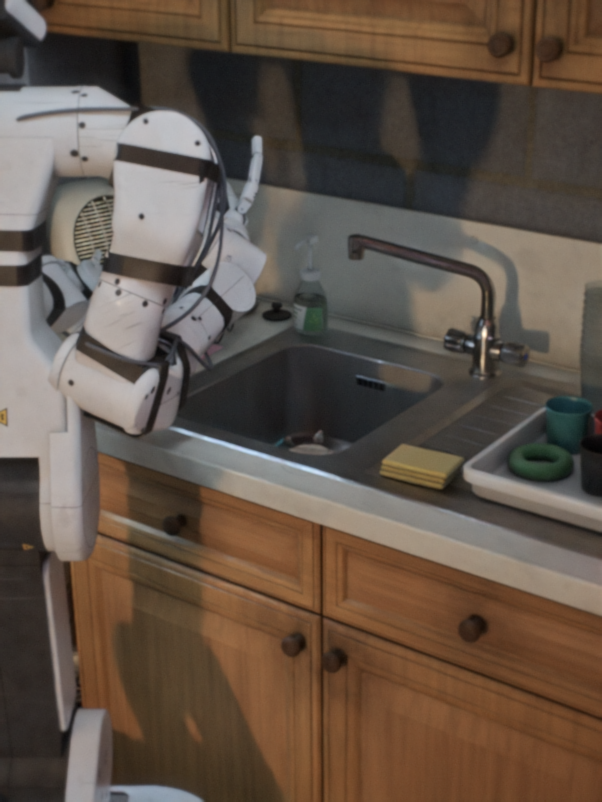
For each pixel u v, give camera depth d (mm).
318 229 2513
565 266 2248
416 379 2312
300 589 2002
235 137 2570
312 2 2009
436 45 1905
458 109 2282
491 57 1863
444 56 1904
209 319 1841
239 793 2232
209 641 2154
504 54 1823
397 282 2450
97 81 2623
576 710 1791
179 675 2223
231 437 2071
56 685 1841
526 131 2224
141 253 1587
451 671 1885
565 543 1765
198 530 2087
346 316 2540
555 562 1730
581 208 2212
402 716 1966
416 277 2423
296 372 2433
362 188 2443
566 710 1796
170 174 1566
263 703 2130
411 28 1923
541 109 2196
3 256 1626
